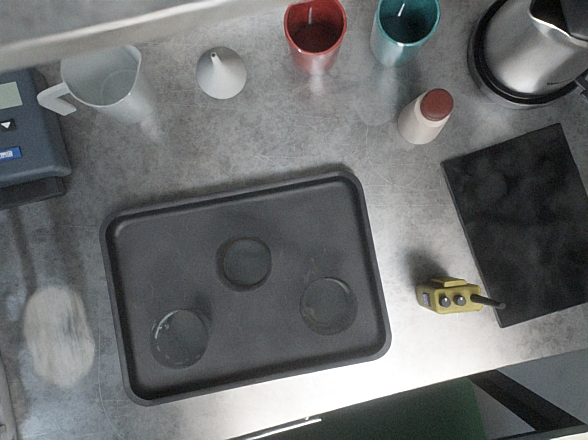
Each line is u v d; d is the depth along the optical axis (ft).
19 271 2.686
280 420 2.658
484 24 2.679
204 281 2.668
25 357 2.669
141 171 2.706
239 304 2.664
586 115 2.719
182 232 2.678
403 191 2.704
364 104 2.721
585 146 2.713
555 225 2.667
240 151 2.711
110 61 2.728
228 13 0.952
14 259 2.688
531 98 2.676
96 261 2.688
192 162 2.708
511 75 2.517
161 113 2.718
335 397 2.662
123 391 2.663
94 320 2.676
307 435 4.819
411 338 2.674
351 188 2.672
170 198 2.701
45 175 2.577
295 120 2.718
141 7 0.904
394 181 2.706
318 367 2.587
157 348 2.655
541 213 2.670
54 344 2.672
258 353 2.654
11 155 2.510
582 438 2.692
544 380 5.592
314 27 2.717
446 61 2.730
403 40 2.714
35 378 2.665
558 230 2.667
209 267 2.671
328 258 2.673
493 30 2.528
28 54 0.932
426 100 2.361
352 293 2.666
